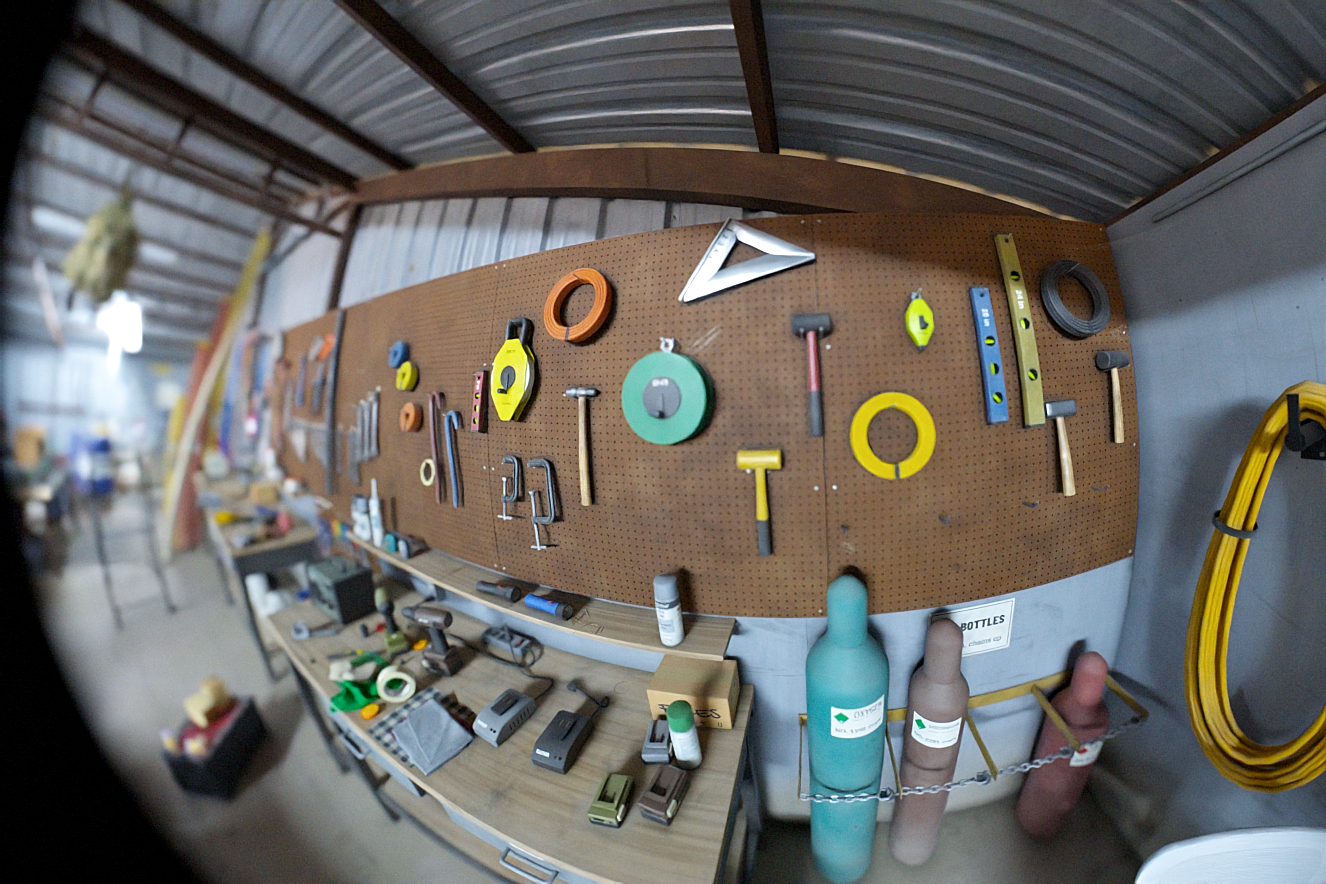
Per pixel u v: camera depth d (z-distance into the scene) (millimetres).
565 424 873
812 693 581
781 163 981
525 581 835
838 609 628
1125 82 439
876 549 774
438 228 1202
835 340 855
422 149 1115
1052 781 459
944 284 856
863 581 764
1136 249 753
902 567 762
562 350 904
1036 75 539
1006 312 834
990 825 498
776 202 979
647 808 320
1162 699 425
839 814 464
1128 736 466
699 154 1008
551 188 1054
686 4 545
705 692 617
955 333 836
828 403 835
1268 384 370
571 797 321
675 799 355
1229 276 460
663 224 1074
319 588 488
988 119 714
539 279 946
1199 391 564
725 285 861
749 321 876
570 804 304
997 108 666
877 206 940
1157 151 550
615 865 203
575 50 668
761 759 702
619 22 609
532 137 1086
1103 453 755
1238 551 348
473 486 867
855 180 956
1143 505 719
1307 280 267
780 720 728
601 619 723
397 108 784
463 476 874
